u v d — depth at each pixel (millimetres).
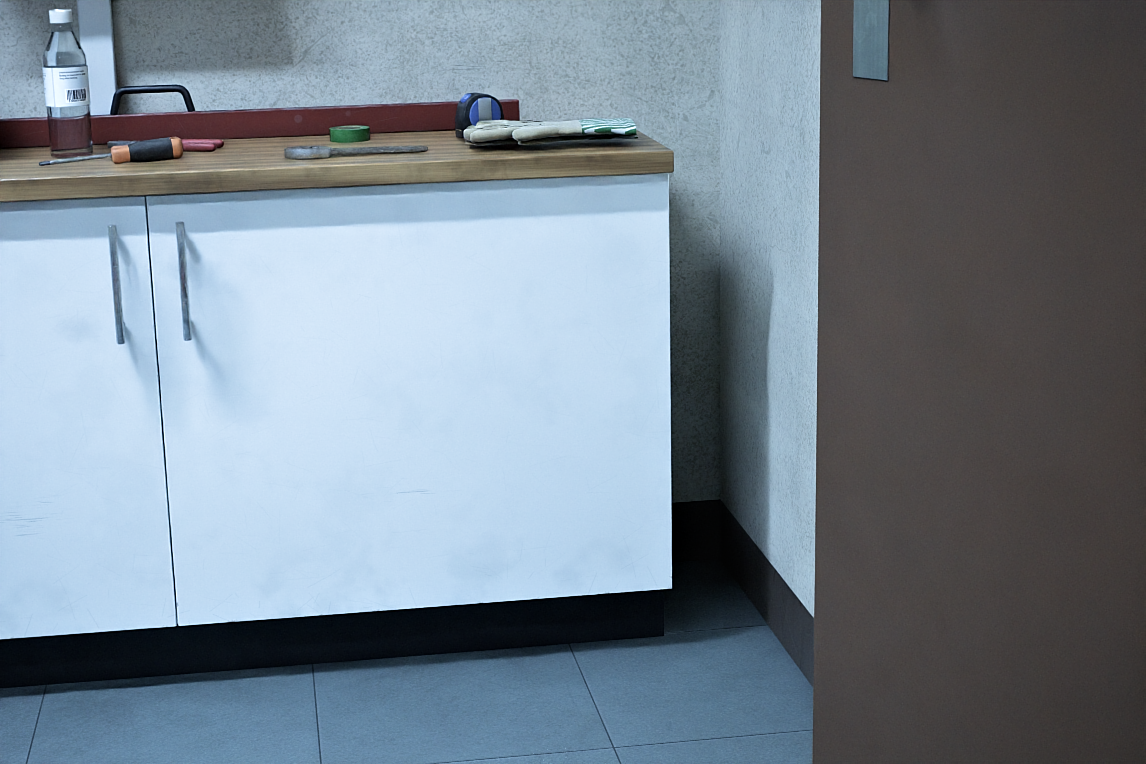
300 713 2794
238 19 3053
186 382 2771
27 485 2769
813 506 2787
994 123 1274
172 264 2728
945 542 1380
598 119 2898
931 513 1389
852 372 1450
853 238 1426
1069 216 1225
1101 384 1220
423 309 2802
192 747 2688
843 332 1453
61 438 2761
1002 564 1328
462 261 2794
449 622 2992
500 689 2864
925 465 1388
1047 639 1298
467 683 2889
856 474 1463
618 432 2894
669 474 2923
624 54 3165
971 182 1303
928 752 1431
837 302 1454
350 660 2981
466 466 2869
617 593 3026
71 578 2812
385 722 2758
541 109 3164
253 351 2776
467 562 2905
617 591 2955
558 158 2758
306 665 2969
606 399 2879
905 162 1361
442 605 2915
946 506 1373
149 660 2929
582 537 2925
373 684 2892
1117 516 1224
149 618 2846
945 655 1397
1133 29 1155
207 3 3039
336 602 2886
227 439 2801
